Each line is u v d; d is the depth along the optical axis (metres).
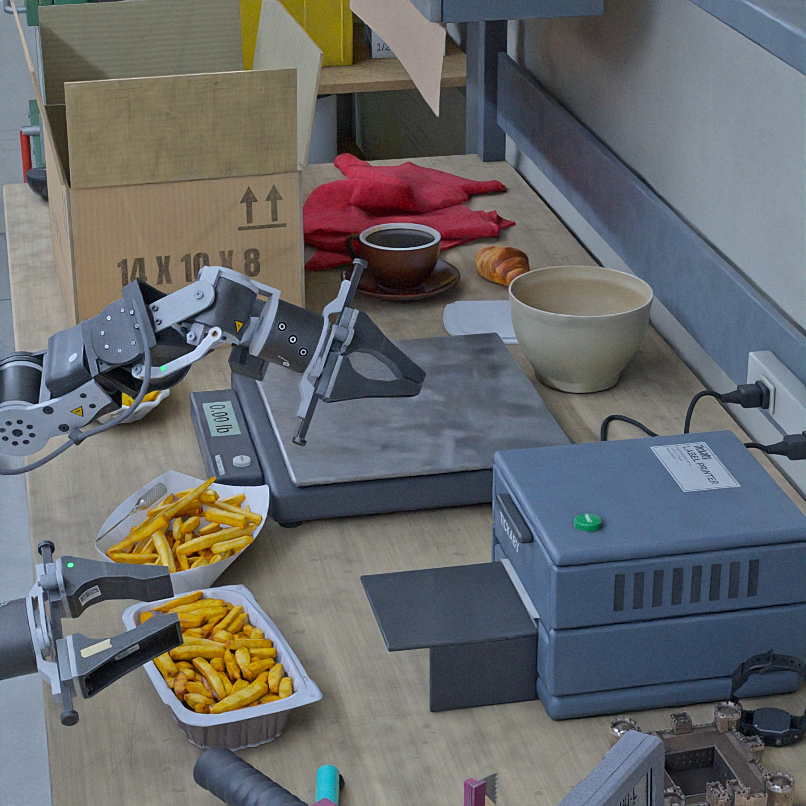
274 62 2.470
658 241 2.304
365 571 1.852
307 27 3.133
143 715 1.629
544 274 2.289
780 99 2.010
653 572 1.574
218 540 1.820
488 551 1.887
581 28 2.670
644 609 1.586
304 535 1.918
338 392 1.797
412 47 2.461
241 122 2.239
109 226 2.261
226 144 2.248
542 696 1.626
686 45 2.270
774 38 1.178
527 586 1.644
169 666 1.614
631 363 2.306
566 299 2.305
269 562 1.868
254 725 1.572
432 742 1.592
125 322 1.777
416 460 1.936
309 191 2.903
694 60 2.248
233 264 2.315
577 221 2.770
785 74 1.991
